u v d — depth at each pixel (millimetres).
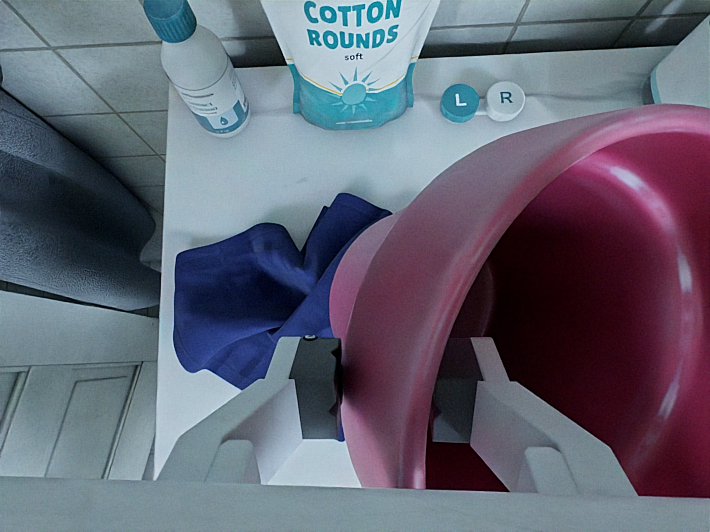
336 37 270
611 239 158
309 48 282
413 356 79
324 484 325
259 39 395
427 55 426
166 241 364
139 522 52
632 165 128
